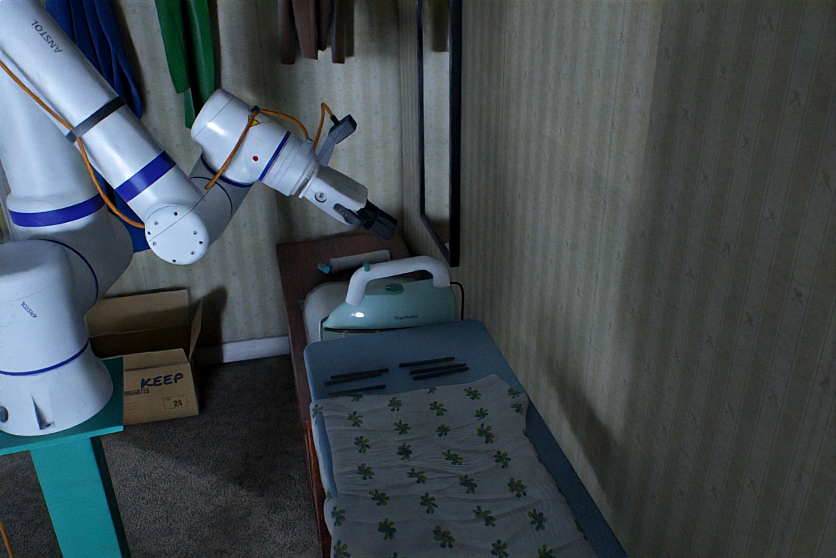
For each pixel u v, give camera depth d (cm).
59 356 124.9
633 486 124.4
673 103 99.4
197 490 242.3
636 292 115.6
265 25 256.3
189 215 114.5
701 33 91.6
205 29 245.0
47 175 128.1
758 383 88.6
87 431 127.3
